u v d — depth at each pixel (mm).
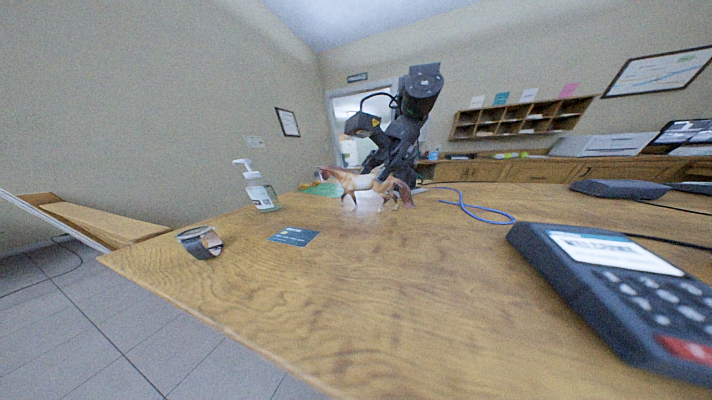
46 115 554
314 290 163
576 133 1507
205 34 907
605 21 1126
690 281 117
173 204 883
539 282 160
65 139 589
